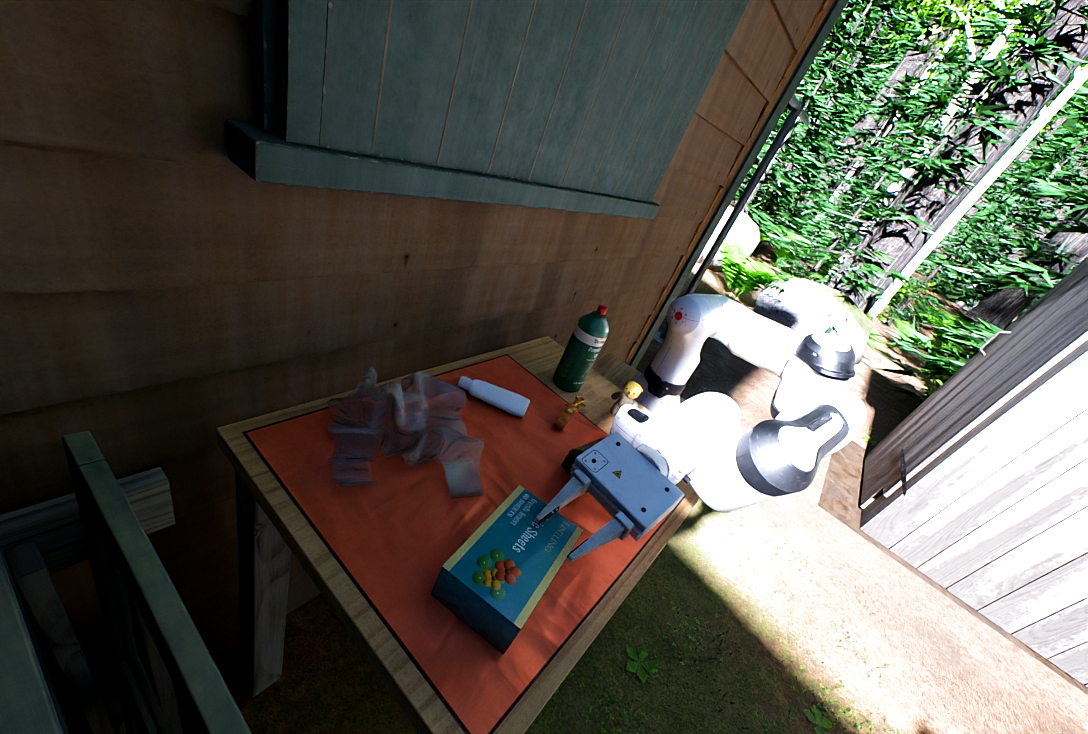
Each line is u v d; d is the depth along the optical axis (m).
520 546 0.524
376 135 0.523
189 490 0.694
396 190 0.572
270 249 0.563
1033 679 1.982
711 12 0.861
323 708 1.021
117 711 0.889
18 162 0.379
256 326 0.614
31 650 0.226
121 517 0.377
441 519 0.586
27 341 0.449
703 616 1.606
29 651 0.226
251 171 0.446
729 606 1.686
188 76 0.417
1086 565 1.970
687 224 1.614
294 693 1.024
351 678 1.084
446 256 0.802
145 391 0.562
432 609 0.489
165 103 0.415
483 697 0.438
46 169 0.392
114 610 0.527
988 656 1.994
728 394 3.283
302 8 0.405
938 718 1.626
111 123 0.398
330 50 0.439
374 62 0.474
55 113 0.373
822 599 1.898
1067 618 2.052
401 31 0.476
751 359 1.033
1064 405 1.881
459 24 0.517
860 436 3.565
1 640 0.225
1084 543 1.955
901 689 1.668
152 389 0.567
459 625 0.485
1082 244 7.665
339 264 0.648
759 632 1.638
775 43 1.264
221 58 0.428
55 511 0.474
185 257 0.499
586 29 0.659
